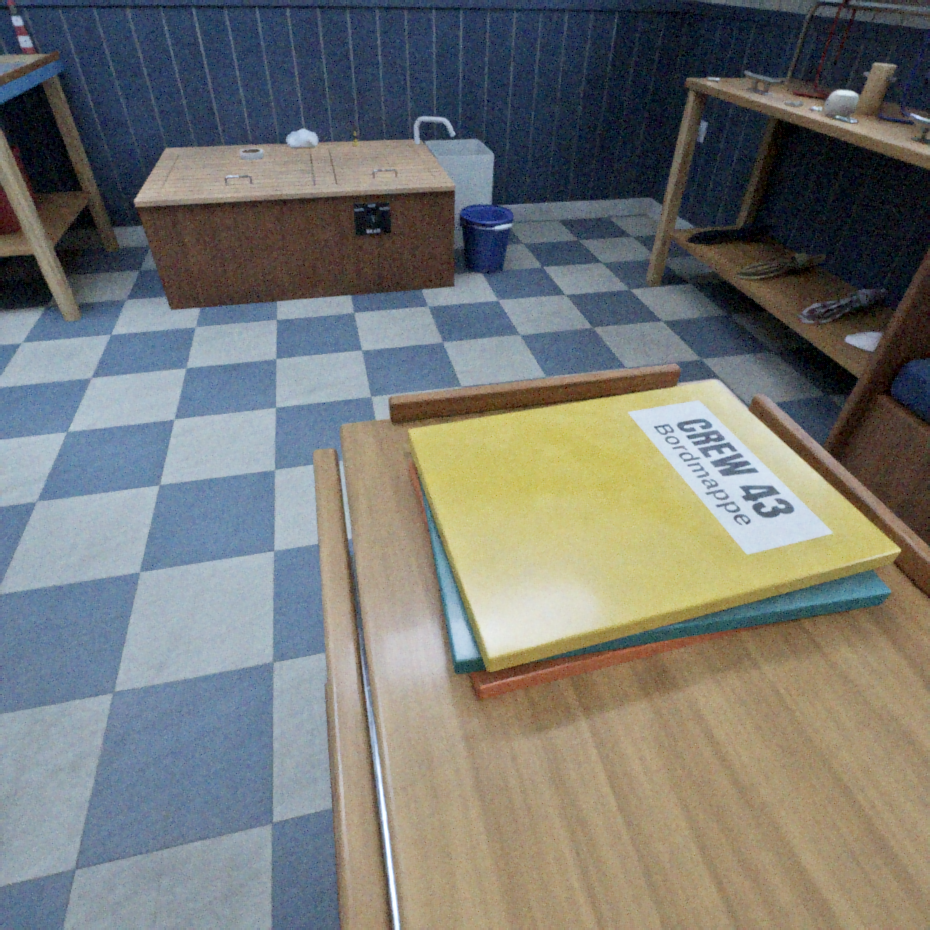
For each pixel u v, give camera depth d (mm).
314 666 1172
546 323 2300
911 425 1244
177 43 2366
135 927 848
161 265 2194
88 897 874
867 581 395
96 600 1277
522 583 368
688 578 373
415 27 2520
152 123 2520
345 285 2415
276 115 2610
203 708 1101
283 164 2419
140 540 1410
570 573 374
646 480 443
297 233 2237
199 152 2540
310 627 1240
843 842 304
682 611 358
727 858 297
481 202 2739
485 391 571
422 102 2713
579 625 345
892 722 353
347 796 341
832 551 393
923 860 298
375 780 346
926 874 293
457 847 299
